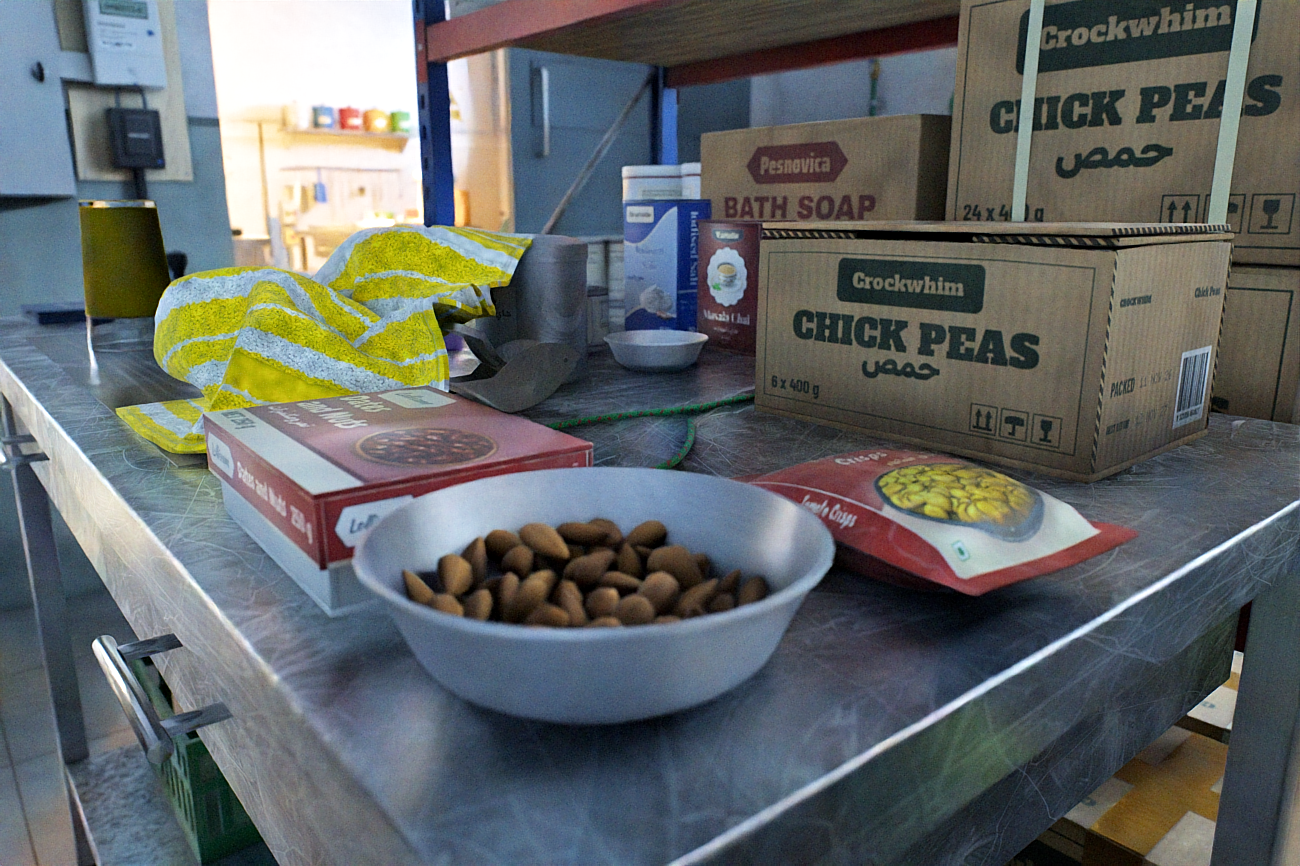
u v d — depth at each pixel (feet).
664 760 0.785
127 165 7.396
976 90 2.675
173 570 1.234
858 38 4.836
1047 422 1.610
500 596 0.954
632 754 0.794
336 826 0.828
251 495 1.227
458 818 0.711
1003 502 1.133
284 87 22.853
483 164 26.654
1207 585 1.266
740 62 5.497
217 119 7.971
